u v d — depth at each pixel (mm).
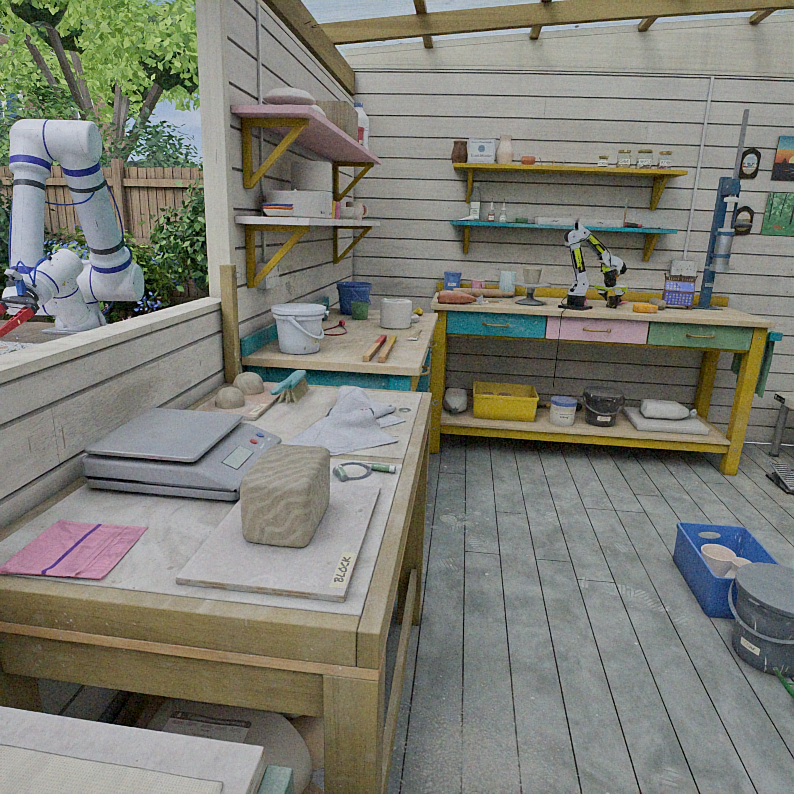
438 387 3275
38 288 1792
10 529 921
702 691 1677
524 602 2067
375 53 3365
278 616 745
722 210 3204
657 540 2512
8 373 922
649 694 1662
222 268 1690
